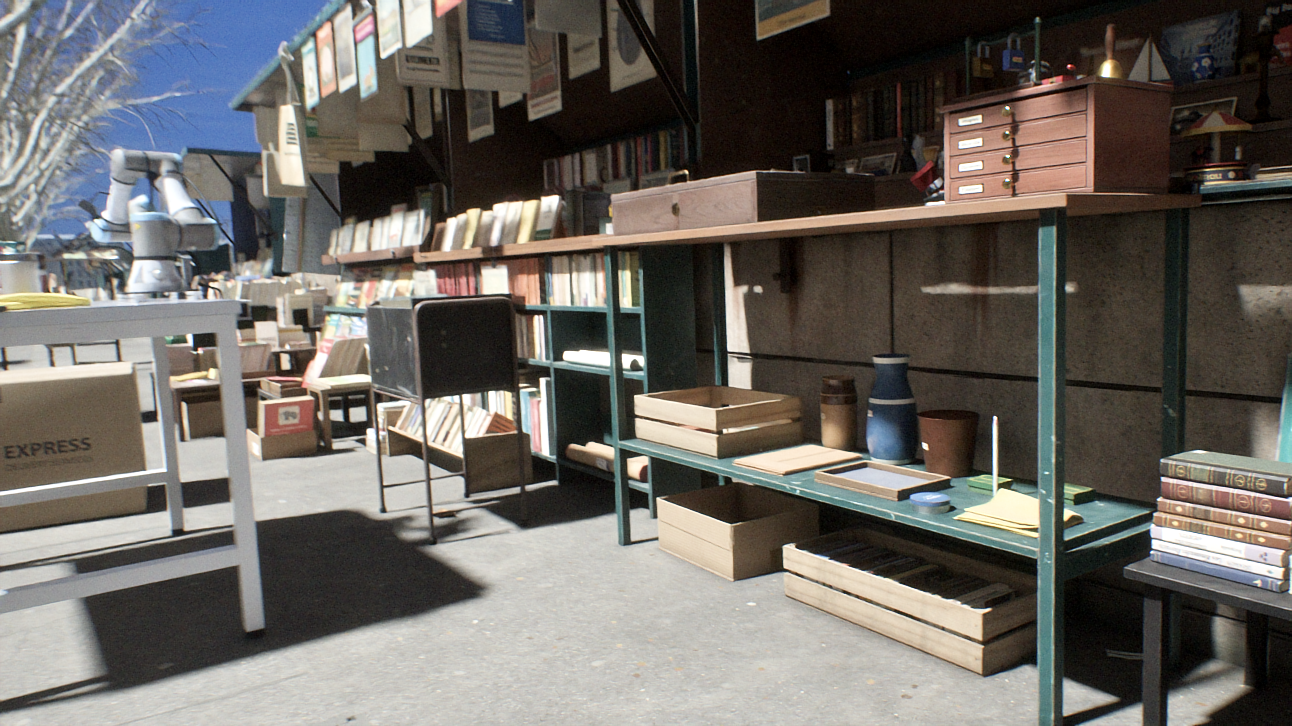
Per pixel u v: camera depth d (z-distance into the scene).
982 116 1.681
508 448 3.475
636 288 2.960
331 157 5.225
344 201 6.259
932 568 2.033
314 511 3.251
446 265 4.253
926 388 2.341
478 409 3.624
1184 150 1.970
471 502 3.282
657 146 3.873
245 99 5.535
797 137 3.059
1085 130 1.521
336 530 2.992
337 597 2.360
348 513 3.203
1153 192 1.623
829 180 2.162
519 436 2.921
